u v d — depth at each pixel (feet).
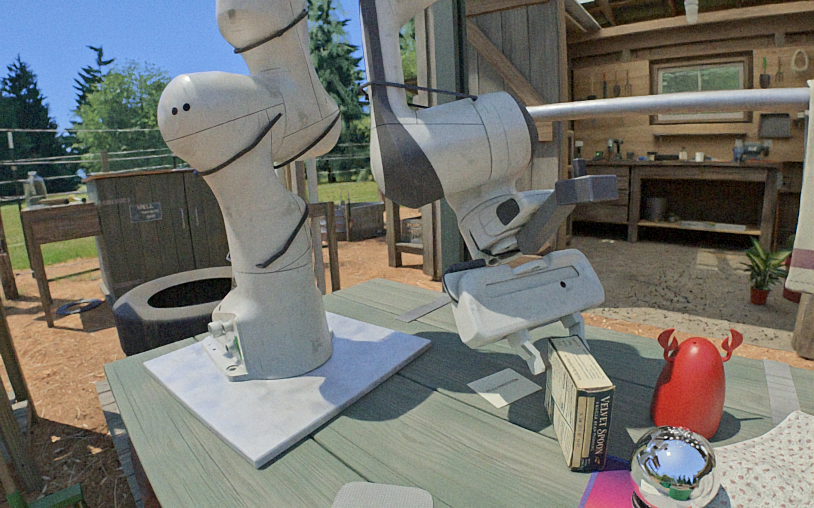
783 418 1.047
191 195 8.784
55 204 7.152
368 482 1.025
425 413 1.353
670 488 0.703
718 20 9.272
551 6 6.018
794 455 0.869
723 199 11.947
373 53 1.165
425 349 1.831
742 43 10.527
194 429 1.259
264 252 1.488
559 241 6.955
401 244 10.437
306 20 4.958
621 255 10.850
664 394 1.109
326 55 83.042
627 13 12.693
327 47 80.786
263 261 1.494
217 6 1.323
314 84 1.545
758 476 0.748
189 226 8.876
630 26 11.029
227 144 1.292
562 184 1.108
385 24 1.152
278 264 1.515
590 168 12.992
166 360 1.699
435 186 1.223
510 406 1.359
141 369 1.679
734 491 0.760
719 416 1.022
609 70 13.543
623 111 2.492
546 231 1.269
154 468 1.051
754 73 10.267
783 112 9.914
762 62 10.026
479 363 1.693
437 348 1.863
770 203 9.384
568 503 0.900
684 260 9.879
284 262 1.527
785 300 6.406
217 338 1.830
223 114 1.245
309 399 1.398
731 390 1.270
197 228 8.982
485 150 1.199
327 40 79.987
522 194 1.231
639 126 13.231
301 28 1.448
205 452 1.143
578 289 1.397
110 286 8.171
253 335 1.525
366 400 1.450
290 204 1.516
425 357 1.778
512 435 1.199
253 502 0.949
